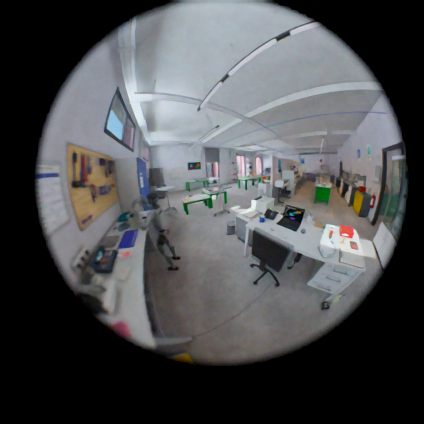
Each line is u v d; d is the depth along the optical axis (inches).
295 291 17.53
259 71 37.47
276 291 22.06
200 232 82.64
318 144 191.25
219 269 42.78
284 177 161.06
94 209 16.10
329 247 15.28
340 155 151.19
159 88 46.03
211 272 40.50
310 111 68.66
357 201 42.90
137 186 50.06
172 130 141.43
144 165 70.70
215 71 40.56
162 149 220.62
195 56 25.11
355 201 48.22
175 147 241.00
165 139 179.03
